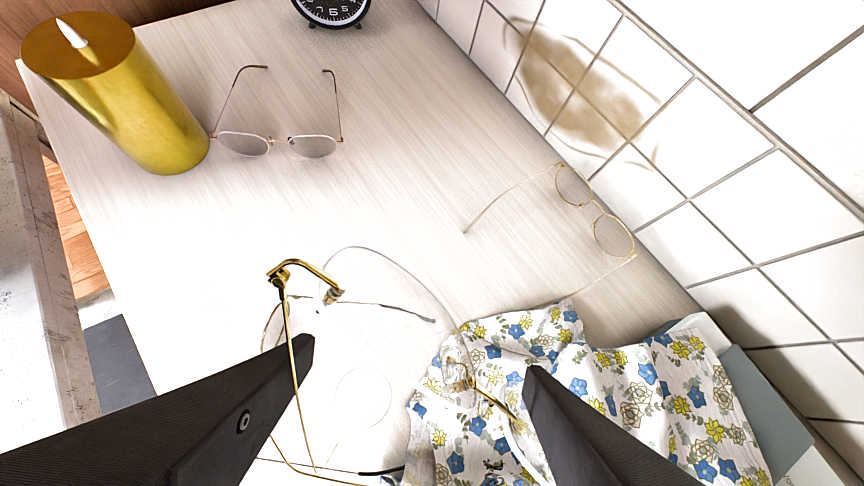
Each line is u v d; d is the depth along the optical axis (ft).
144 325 0.993
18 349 1.127
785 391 1.142
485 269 1.200
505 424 0.319
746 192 0.943
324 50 1.497
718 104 0.894
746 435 0.910
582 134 1.283
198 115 1.288
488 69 1.521
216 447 0.181
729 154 0.930
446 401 0.250
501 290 1.178
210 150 1.238
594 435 0.227
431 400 1.007
